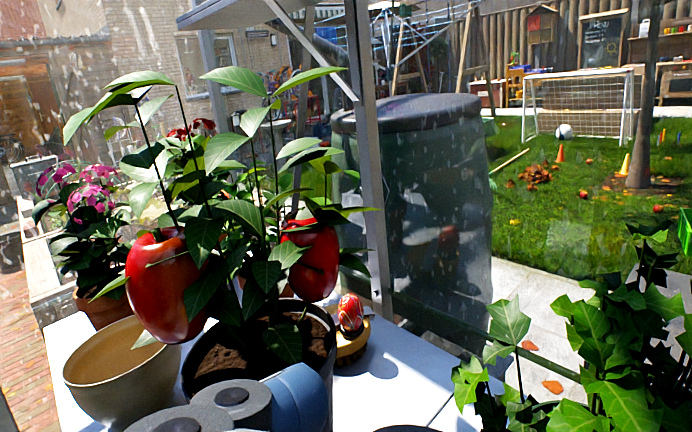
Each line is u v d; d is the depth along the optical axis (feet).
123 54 24.062
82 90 22.836
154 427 0.176
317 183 15.653
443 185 2.923
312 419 0.308
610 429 0.770
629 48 22.999
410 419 1.728
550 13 25.550
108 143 23.618
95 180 14.035
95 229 2.127
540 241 9.253
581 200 11.189
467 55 31.127
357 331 2.043
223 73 1.278
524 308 7.066
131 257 1.071
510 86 27.390
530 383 5.527
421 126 2.822
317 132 27.592
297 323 1.487
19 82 40.018
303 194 14.589
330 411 1.443
